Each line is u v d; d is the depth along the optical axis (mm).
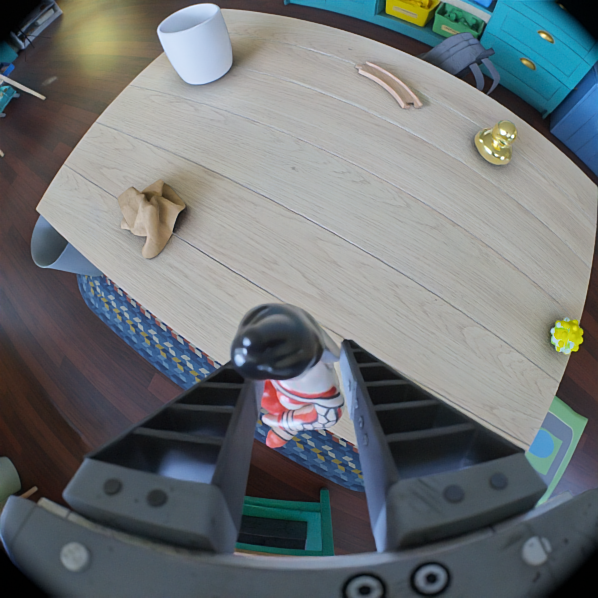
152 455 65
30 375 1005
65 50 1441
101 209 486
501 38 814
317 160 474
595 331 905
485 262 435
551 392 393
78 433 957
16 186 1188
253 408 94
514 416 393
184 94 519
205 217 468
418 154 468
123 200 440
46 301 1052
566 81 751
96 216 484
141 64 1252
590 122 796
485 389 405
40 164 1191
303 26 542
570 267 423
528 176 455
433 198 455
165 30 393
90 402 976
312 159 474
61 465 935
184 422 77
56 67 1394
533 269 428
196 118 504
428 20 1073
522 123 475
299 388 123
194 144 493
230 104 504
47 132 1235
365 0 1031
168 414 75
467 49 662
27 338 1033
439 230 446
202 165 485
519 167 458
